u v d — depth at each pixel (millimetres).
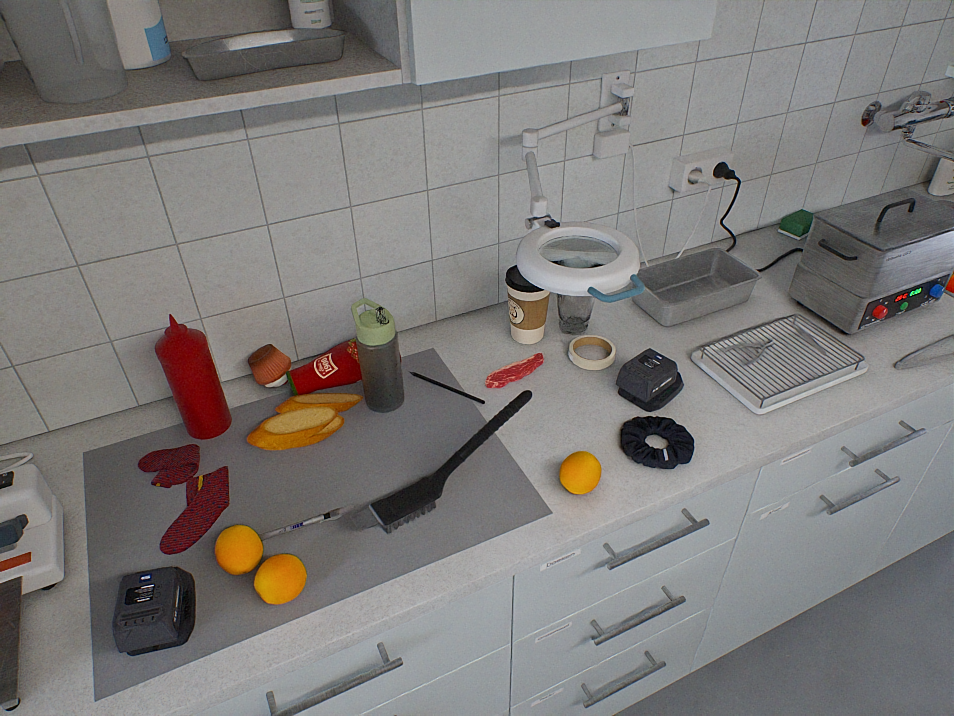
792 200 1774
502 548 1019
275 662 887
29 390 1170
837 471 1382
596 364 1331
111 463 1165
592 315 1487
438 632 1052
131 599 876
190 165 1081
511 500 1089
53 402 1201
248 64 817
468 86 1211
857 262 1327
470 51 844
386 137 1197
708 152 1534
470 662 1155
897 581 1989
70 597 966
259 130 1097
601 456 1161
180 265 1163
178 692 858
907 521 1765
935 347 1381
